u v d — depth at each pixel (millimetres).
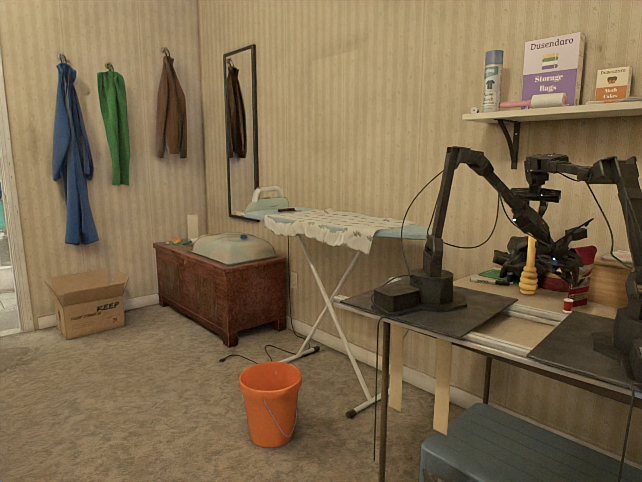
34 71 2780
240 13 3028
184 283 3098
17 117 2753
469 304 1243
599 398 1621
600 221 1549
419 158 2087
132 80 3197
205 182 3704
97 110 3066
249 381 1878
